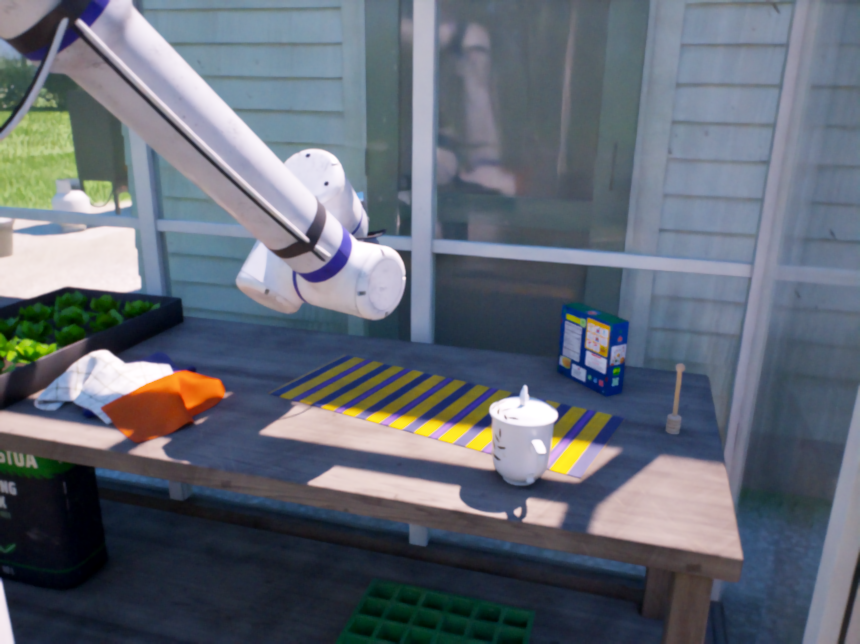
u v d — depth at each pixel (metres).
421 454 1.021
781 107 1.188
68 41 0.607
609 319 1.207
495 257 1.409
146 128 0.706
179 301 1.547
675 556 0.825
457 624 1.362
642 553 0.836
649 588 1.419
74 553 1.467
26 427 1.078
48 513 1.420
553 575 1.572
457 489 0.933
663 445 1.060
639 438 1.080
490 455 1.021
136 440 1.039
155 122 0.701
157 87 0.680
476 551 1.635
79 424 1.091
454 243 1.422
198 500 1.816
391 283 0.982
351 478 0.954
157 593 1.481
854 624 0.665
